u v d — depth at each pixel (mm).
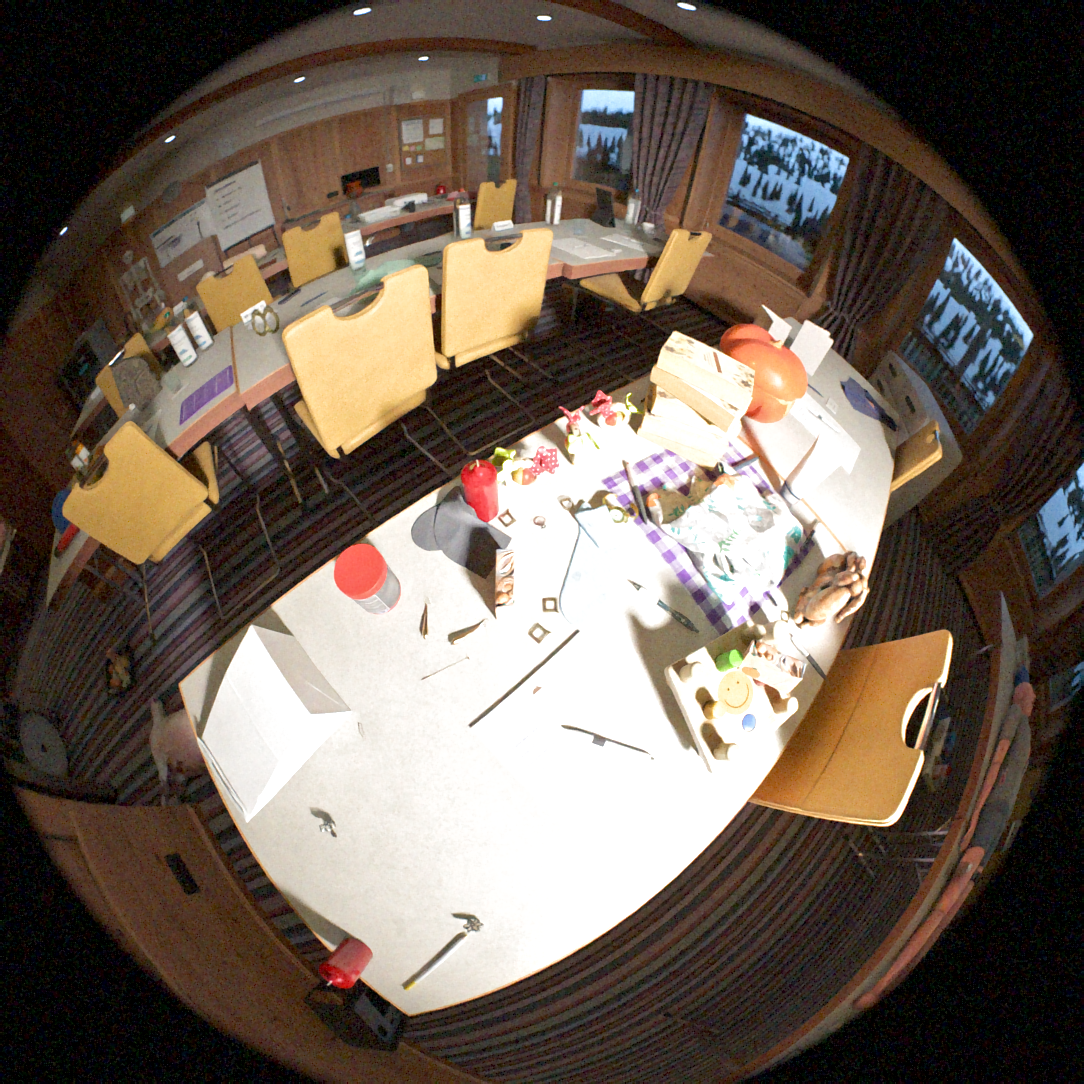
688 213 1866
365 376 827
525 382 1812
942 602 1360
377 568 451
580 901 338
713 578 544
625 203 2160
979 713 900
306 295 1058
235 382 794
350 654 489
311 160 1879
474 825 392
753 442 733
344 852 349
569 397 1812
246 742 353
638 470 663
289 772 390
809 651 513
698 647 517
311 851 340
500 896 341
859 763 329
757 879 797
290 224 2298
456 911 323
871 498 700
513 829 392
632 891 344
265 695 363
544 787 418
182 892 337
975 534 1091
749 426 758
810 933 551
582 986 603
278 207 2187
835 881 690
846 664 552
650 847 378
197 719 401
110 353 1396
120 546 611
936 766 634
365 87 1195
